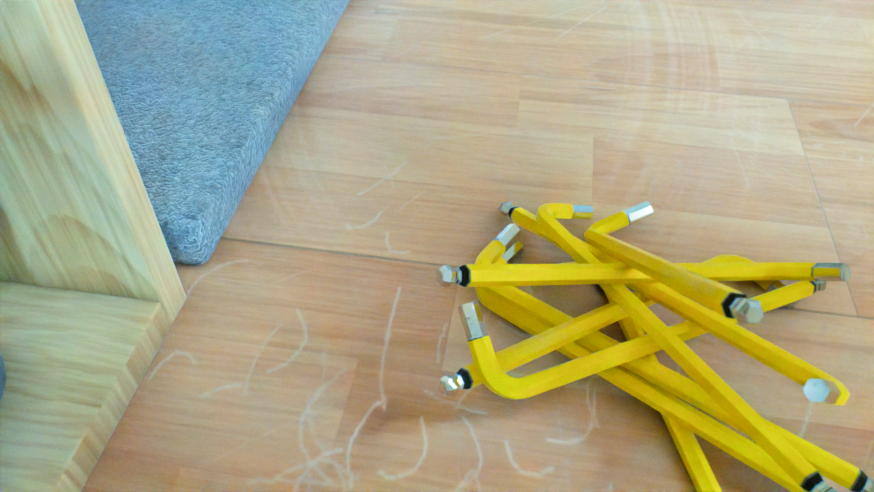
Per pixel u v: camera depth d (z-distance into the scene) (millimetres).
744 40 531
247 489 280
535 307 323
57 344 307
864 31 542
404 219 390
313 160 427
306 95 476
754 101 474
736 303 199
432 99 473
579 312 344
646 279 309
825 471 262
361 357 325
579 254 327
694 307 300
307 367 321
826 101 475
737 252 374
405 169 421
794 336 335
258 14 497
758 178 417
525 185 411
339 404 307
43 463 268
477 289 346
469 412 305
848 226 389
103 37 473
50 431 277
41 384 292
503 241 354
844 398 246
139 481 282
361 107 466
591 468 287
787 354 274
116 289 324
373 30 539
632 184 413
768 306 324
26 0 222
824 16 559
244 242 377
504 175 418
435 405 307
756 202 402
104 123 264
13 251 316
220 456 290
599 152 434
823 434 298
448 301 349
